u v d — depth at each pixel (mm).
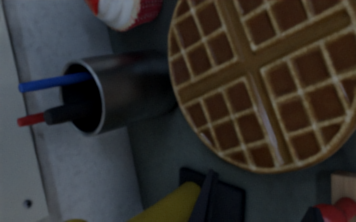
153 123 470
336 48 274
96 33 484
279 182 373
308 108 295
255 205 397
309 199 356
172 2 413
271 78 312
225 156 356
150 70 404
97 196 478
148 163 491
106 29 495
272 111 319
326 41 276
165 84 414
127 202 508
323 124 290
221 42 336
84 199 465
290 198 369
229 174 410
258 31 311
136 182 519
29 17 427
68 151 453
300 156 310
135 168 510
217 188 413
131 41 466
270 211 386
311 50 285
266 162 331
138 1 388
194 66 361
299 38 293
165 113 442
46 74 438
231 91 339
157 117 463
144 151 491
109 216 488
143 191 509
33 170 411
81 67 405
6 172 392
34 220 410
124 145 508
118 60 390
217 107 353
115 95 370
